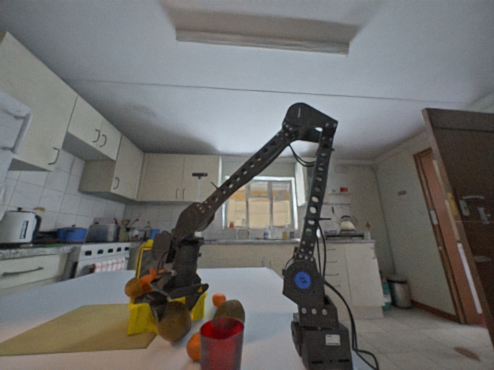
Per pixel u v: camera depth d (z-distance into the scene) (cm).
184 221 44.8
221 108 192.8
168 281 40.7
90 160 203.4
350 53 135.4
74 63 141.7
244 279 100.8
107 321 51.5
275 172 311.1
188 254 43.8
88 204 206.6
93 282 96.5
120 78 155.4
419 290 245.2
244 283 92.3
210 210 46.8
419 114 204.6
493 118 160.1
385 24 116.9
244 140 257.7
